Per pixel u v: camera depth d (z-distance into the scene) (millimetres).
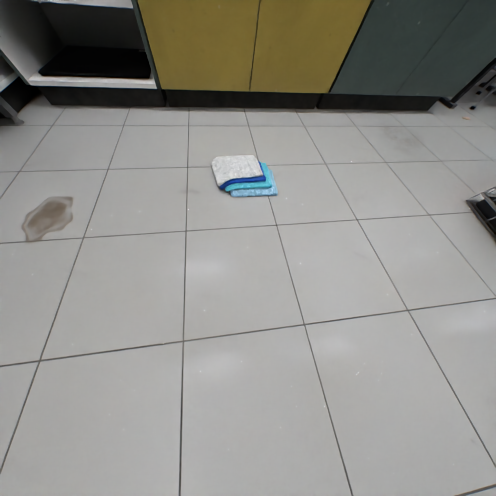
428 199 659
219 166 610
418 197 661
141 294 424
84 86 736
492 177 754
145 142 719
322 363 378
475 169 776
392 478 302
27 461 285
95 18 833
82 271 442
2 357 348
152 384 343
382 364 384
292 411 336
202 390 343
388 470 306
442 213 627
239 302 430
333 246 528
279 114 907
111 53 853
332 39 677
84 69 744
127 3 565
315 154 754
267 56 701
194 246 498
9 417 308
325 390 355
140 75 752
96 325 386
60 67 740
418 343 410
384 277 488
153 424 315
